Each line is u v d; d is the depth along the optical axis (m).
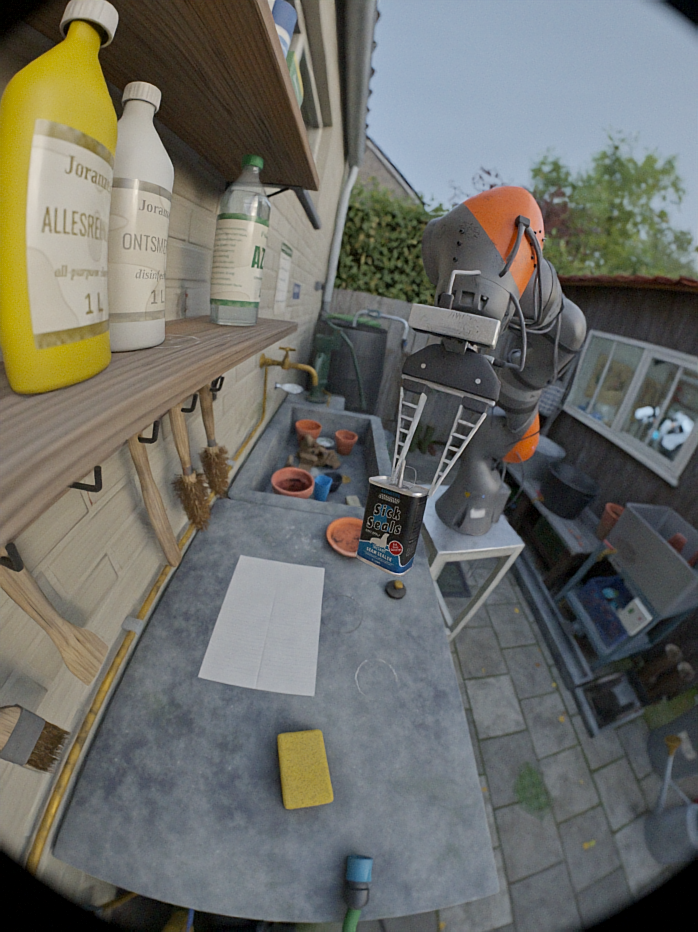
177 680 0.361
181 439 0.431
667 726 0.668
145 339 0.223
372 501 0.346
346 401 1.959
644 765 0.604
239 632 0.474
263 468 1.078
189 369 0.197
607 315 1.951
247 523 0.739
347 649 0.490
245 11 0.084
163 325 0.246
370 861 0.169
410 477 2.793
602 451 1.961
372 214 2.555
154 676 0.352
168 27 0.084
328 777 0.264
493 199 0.254
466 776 0.291
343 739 0.340
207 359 0.226
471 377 0.308
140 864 0.110
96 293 0.135
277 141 0.297
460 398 3.336
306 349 2.378
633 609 0.965
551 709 0.972
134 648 0.390
